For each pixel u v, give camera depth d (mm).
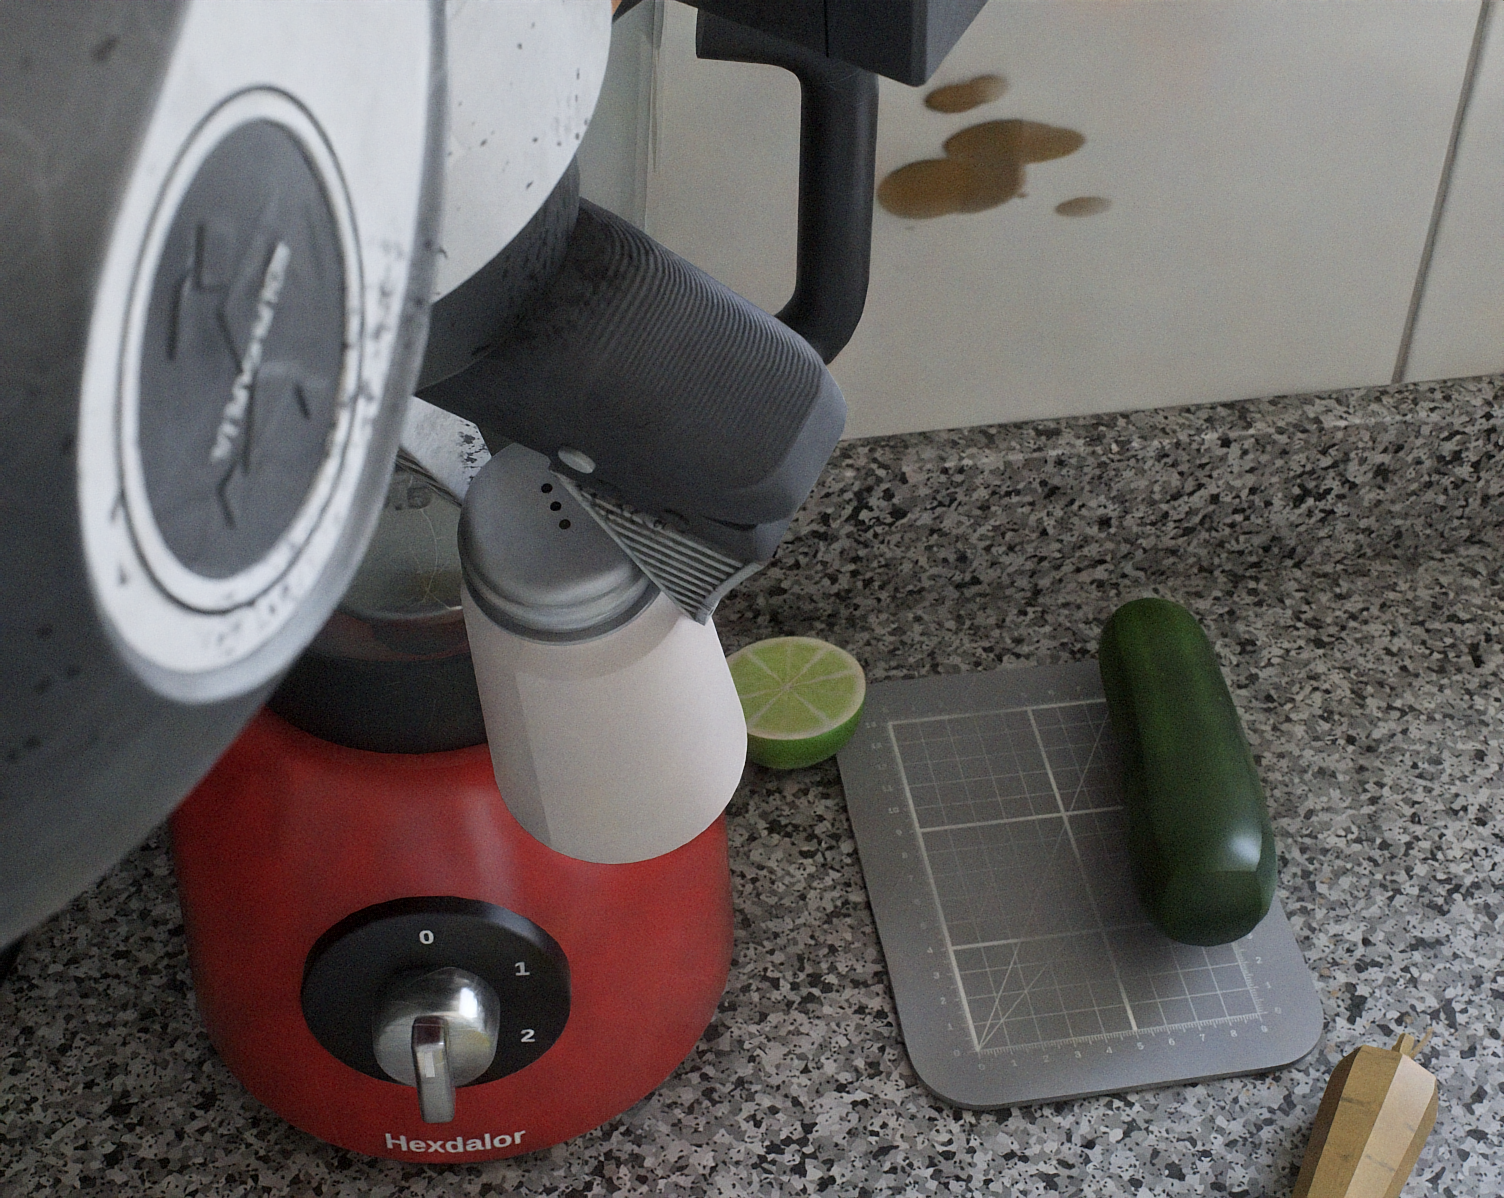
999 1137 677
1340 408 829
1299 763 792
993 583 844
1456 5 735
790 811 772
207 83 148
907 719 800
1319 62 741
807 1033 704
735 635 835
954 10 322
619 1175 665
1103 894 743
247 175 157
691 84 704
